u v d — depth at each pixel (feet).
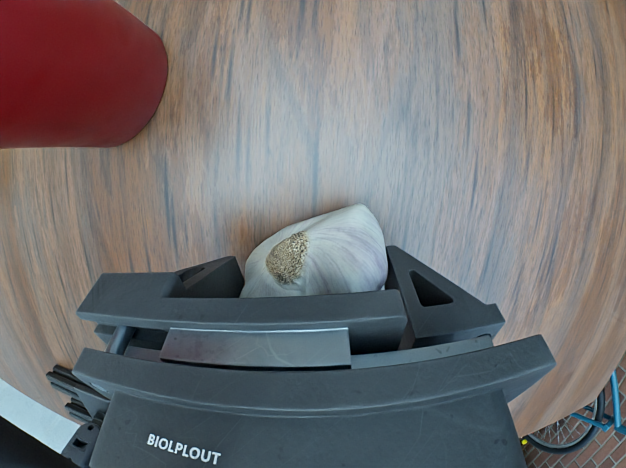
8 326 0.525
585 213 0.442
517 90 0.373
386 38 0.356
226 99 0.382
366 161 0.414
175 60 0.357
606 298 0.523
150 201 0.424
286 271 0.307
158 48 0.319
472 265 0.468
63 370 0.540
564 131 0.390
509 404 0.618
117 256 0.452
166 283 0.196
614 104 0.358
